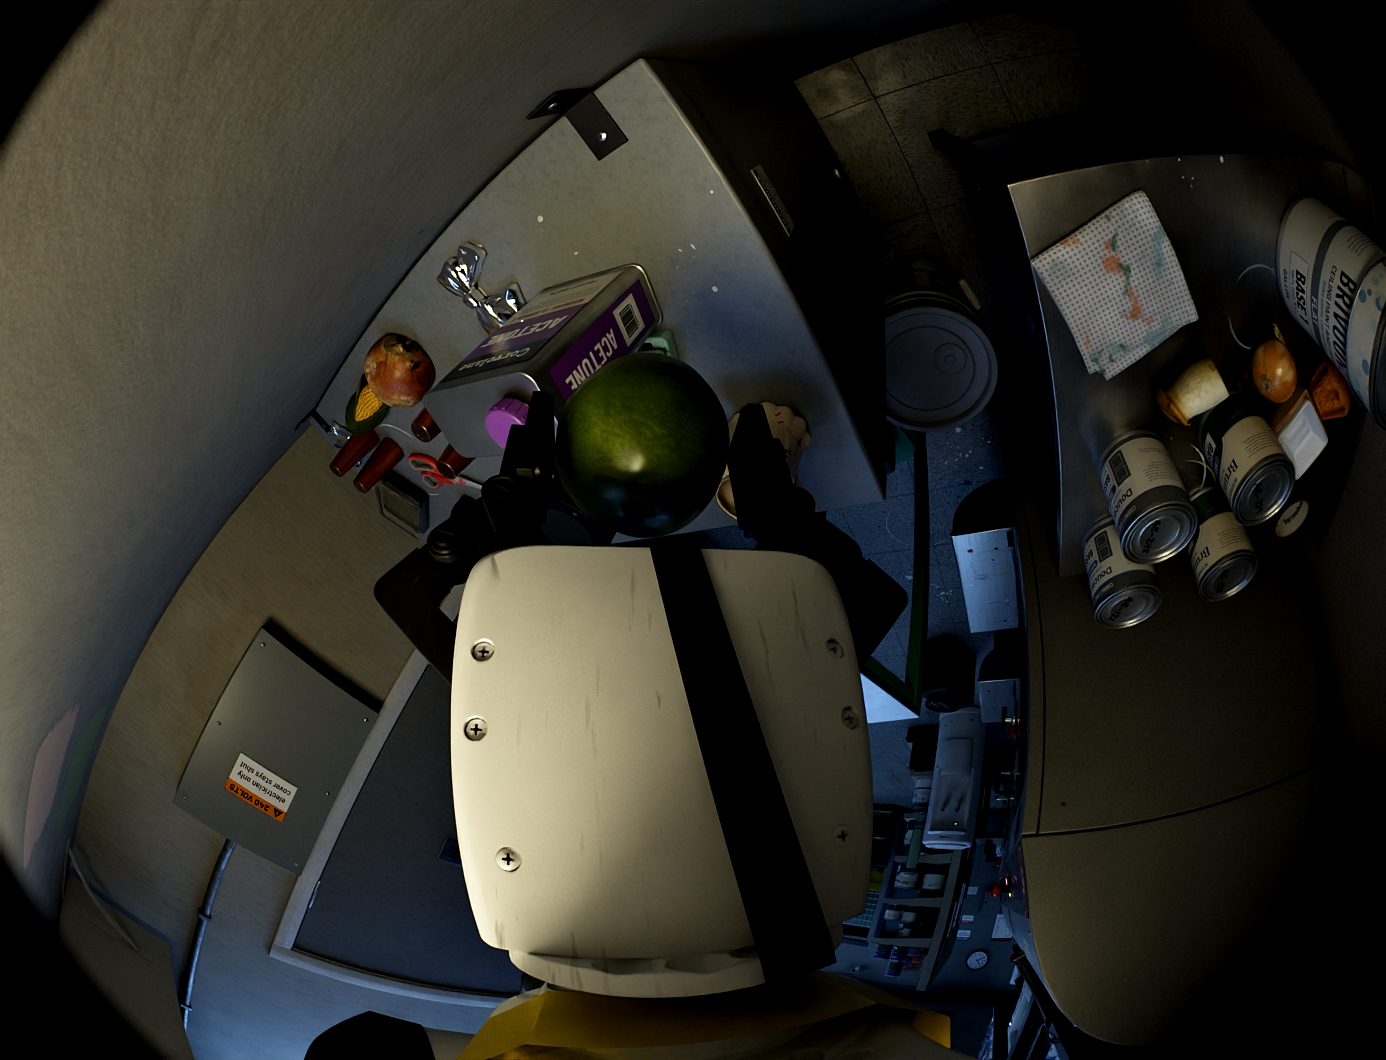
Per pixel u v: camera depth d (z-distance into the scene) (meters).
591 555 0.119
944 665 2.010
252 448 0.484
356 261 0.279
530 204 0.352
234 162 0.077
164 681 0.533
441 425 0.329
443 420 0.323
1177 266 0.246
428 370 0.530
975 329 0.772
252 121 0.068
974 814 2.168
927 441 1.413
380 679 0.969
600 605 0.109
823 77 0.769
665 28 0.211
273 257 0.160
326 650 0.876
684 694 0.096
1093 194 0.261
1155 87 0.323
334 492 0.960
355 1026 0.063
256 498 0.796
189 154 0.055
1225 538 0.328
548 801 0.078
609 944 0.061
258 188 0.102
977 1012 2.374
